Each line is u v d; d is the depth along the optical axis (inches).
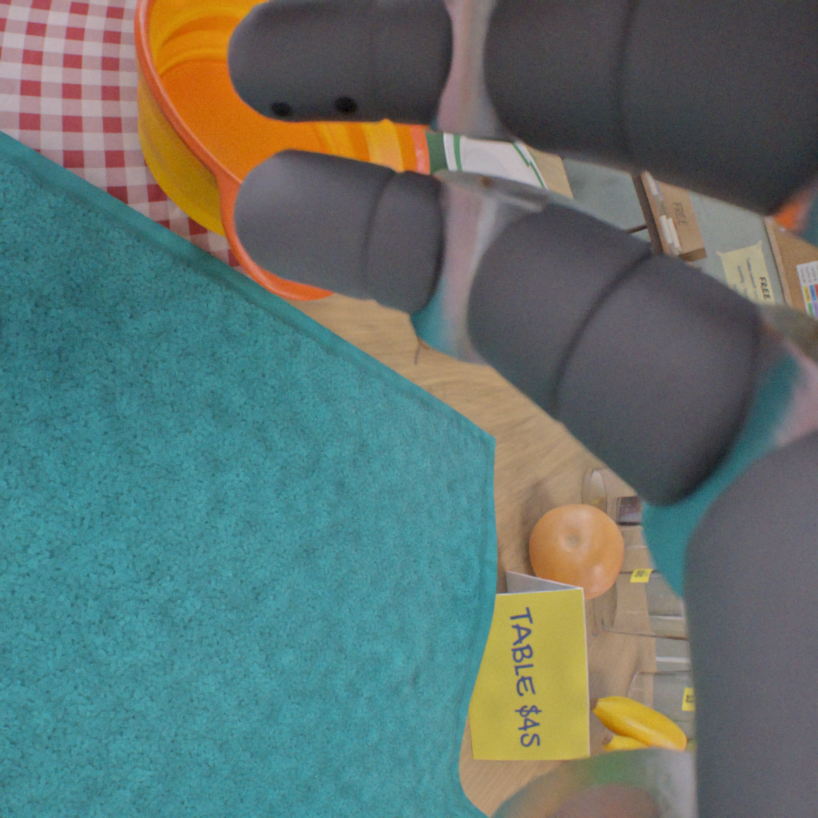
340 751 6.57
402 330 9.72
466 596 9.48
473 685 9.25
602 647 16.50
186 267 5.91
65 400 4.50
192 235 6.18
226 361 6.26
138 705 4.46
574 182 87.25
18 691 3.48
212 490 5.83
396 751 7.48
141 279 5.38
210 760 4.94
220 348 6.21
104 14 4.96
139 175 5.55
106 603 4.49
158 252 5.60
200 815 4.59
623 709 12.82
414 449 9.20
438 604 9.05
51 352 4.42
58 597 4.08
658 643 91.69
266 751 5.61
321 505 7.20
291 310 7.29
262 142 7.21
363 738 6.98
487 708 9.39
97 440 4.75
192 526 5.53
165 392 5.51
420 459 9.30
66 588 4.18
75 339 4.66
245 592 5.93
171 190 5.75
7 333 4.02
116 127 5.26
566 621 9.07
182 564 5.33
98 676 4.20
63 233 4.58
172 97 5.84
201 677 5.16
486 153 13.75
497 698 9.34
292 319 7.29
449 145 10.90
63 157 4.67
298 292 5.50
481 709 9.42
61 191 4.54
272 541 6.41
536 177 15.77
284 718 5.95
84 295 4.77
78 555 4.36
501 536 11.57
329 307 8.20
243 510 6.14
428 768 8.02
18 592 3.76
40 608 3.90
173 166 5.05
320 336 7.73
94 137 5.00
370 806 6.67
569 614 9.07
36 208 4.30
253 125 7.08
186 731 4.81
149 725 4.48
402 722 7.74
